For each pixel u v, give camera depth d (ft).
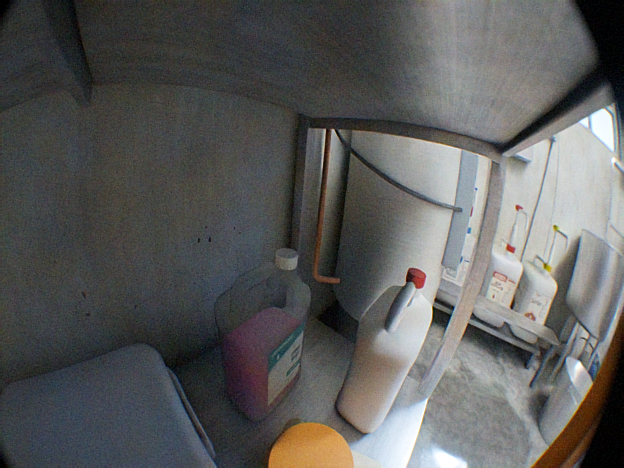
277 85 0.946
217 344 1.828
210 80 0.846
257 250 1.967
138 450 0.297
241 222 1.745
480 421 1.291
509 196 2.452
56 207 0.598
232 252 1.744
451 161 1.583
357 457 0.957
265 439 1.073
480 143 0.845
